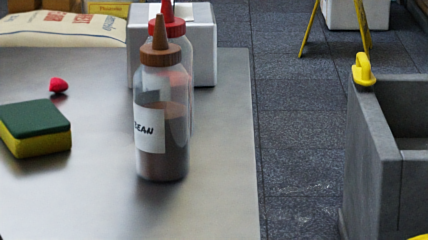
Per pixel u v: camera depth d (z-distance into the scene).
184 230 0.845
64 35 3.329
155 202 0.897
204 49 1.195
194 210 0.883
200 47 1.193
